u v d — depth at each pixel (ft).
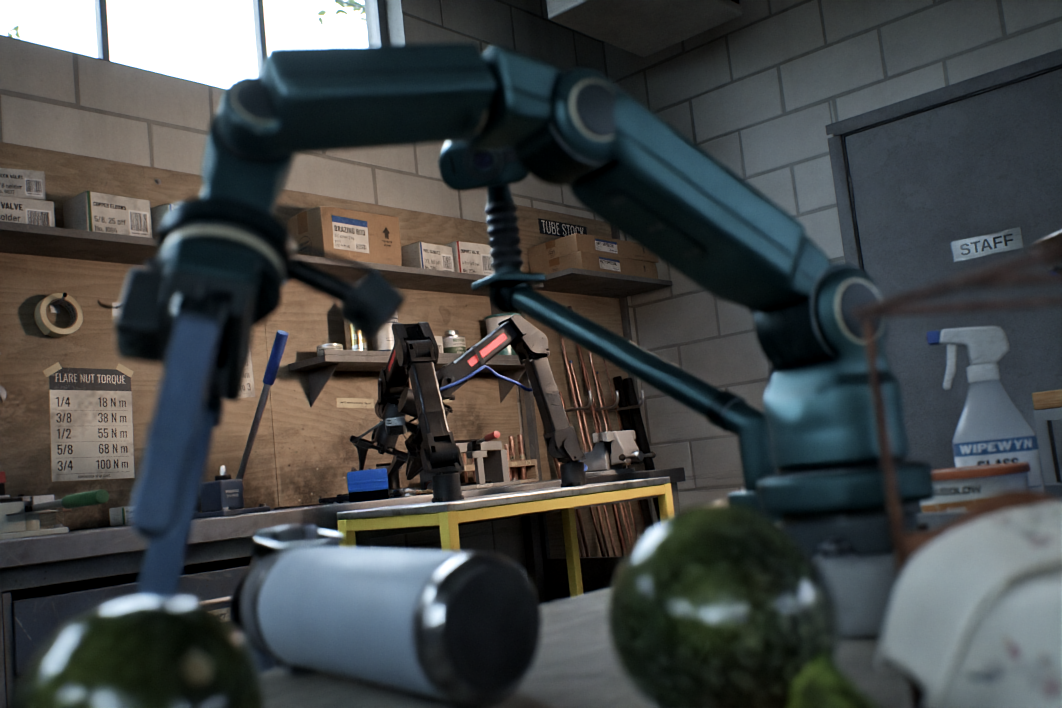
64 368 8.220
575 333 3.143
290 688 2.119
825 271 2.226
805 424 2.188
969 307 1.452
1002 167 11.067
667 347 13.943
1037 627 1.131
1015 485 3.521
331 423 10.090
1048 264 3.607
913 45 11.695
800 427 2.196
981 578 1.218
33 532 6.427
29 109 8.415
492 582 1.770
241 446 9.306
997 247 11.081
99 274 8.561
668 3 11.930
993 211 11.124
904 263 11.782
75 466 8.165
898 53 11.812
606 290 13.200
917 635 1.284
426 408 7.379
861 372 2.211
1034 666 1.130
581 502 7.424
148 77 9.273
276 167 1.797
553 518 12.261
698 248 2.143
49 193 8.352
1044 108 10.789
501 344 8.113
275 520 6.855
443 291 11.449
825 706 1.194
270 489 9.461
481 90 1.862
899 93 11.800
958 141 11.387
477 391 11.674
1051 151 10.737
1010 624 1.170
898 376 11.811
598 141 1.973
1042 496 1.431
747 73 13.152
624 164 1.999
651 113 2.029
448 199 11.921
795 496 2.159
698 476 13.574
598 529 12.241
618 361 2.993
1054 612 1.115
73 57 8.774
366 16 12.272
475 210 12.229
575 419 12.854
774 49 12.896
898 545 1.359
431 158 11.813
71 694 1.122
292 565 2.160
